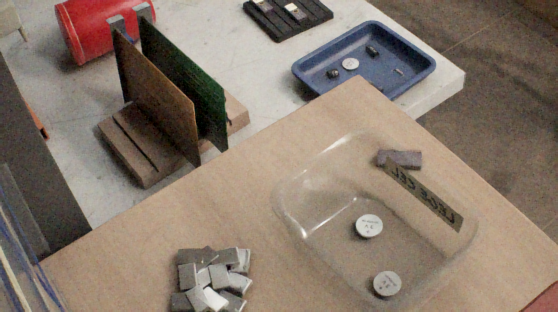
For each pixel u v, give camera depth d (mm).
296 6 847
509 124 1702
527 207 1530
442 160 535
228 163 553
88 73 827
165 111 677
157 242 508
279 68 797
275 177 539
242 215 518
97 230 520
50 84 821
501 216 494
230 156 557
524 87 1784
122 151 705
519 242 478
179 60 671
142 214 527
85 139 752
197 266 480
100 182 708
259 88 778
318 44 820
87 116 776
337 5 868
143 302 475
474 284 460
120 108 779
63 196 510
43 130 753
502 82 1803
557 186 1559
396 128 561
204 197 532
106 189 701
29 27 909
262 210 519
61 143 752
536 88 1778
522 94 1768
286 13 851
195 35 853
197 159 665
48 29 900
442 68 774
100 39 796
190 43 844
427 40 1939
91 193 699
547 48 1881
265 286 476
